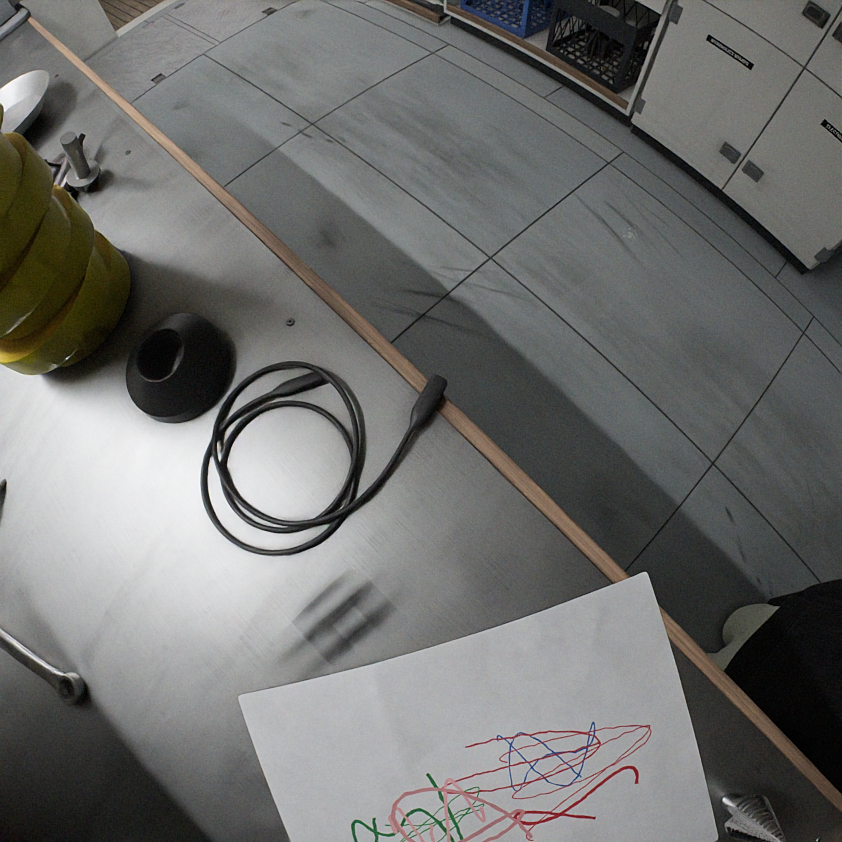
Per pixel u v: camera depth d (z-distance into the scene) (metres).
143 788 0.262
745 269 1.364
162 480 0.315
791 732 0.610
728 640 1.063
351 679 0.283
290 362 0.325
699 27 0.958
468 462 0.316
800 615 0.802
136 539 0.305
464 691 0.281
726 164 1.251
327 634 0.291
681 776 0.262
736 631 0.999
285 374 0.331
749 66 0.944
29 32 0.492
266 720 0.277
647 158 1.468
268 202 1.432
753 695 0.735
